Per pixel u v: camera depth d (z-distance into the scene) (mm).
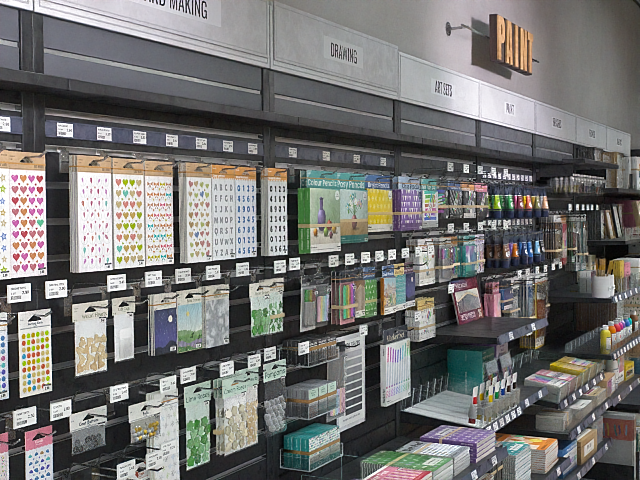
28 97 1877
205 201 2277
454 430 3284
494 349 4039
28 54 1876
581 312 5886
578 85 6221
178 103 2151
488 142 4390
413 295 3404
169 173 2191
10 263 1754
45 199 1831
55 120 1950
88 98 1976
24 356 1776
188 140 2346
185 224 2218
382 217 3153
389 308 3162
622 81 7516
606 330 4936
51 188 1942
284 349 2743
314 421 2936
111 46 2099
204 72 2410
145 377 2192
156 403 2086
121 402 2083
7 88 1805
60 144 1963
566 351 5049
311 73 2881
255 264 2630
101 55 2071
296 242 2857
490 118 4382
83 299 2027
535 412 4510
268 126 2667
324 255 2985
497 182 4519
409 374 3408
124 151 2140
